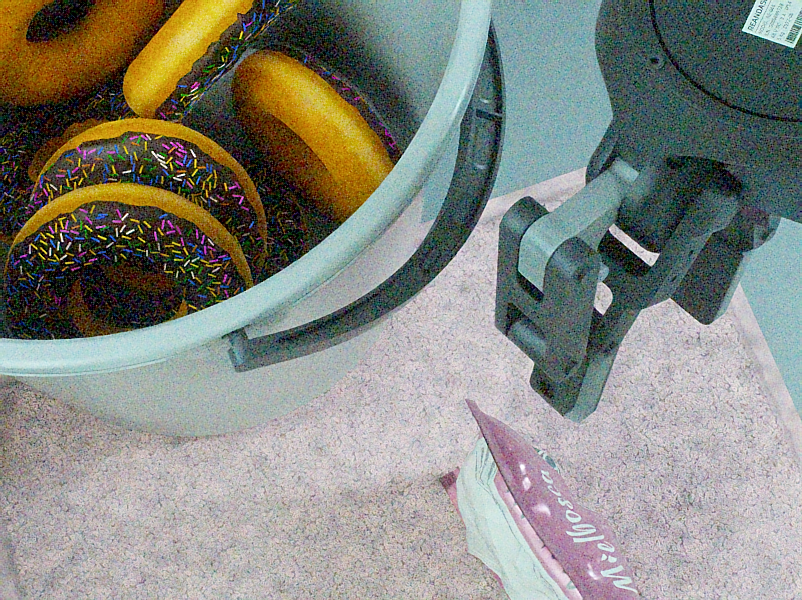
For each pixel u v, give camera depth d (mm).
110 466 652
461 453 650
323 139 587
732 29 234
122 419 596
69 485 651
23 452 656
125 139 565
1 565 641
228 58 572
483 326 667
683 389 656
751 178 346
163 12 654
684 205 354
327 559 637
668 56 242
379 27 623
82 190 548
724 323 664
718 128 315
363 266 490
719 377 657
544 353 372
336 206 645
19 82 621
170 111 585
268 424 656
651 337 663
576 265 328
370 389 659
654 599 628
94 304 597
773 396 653
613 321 377
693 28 236
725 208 351
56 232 540
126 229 537
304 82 588
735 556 633
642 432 650
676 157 330
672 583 630
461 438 652
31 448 656
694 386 656
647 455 647
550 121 701
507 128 701
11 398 663
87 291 594
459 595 631
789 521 637
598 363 389
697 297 448
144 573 638
